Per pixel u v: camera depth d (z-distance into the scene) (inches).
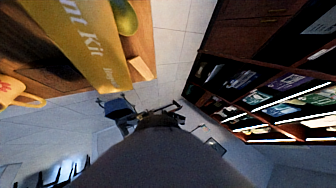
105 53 3.92
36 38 5.82
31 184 86.08
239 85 46.12
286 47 29.88
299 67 26.57
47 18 2.51
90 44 3.42
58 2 2.39
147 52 10.57
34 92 8.18
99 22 3.07
